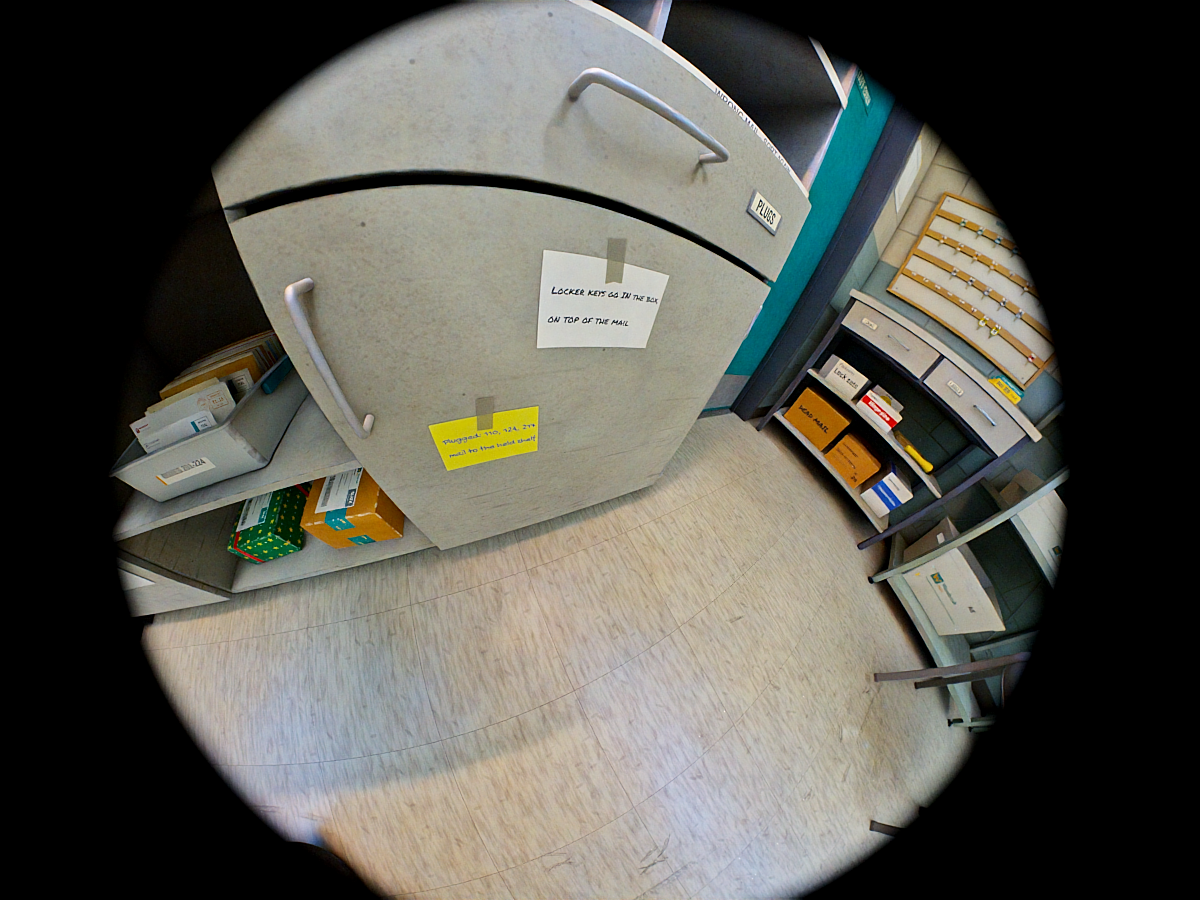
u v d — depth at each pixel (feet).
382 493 1.199
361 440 0.621
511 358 0.690
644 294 0.687
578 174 0.348
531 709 1.139
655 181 0.398
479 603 1.540
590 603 1.707
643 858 0.485
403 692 0.997
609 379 0.944
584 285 0.595
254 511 0.853
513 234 0.419
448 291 0.459
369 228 0.269
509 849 0.476
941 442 1.778
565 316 0.652
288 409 0.706
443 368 0.608
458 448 0.863
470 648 1.319
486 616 1.491
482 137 0.227
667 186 0.415
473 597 1.557
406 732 0.835
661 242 0.555
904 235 1.298
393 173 0.215
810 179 0.446
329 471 0.668
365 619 1.213
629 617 1.676
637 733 1.107
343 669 0.938
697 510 2.509
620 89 0.169
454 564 1.682
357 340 0.422
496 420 0.851
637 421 1.268
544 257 0.491
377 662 1.061
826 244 1.806
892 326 1.599
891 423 2.040
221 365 0.413
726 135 0.300
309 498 0.985
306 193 0.194
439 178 0.335
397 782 0.599
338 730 0.669
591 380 0.908
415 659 1.164
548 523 2.101
